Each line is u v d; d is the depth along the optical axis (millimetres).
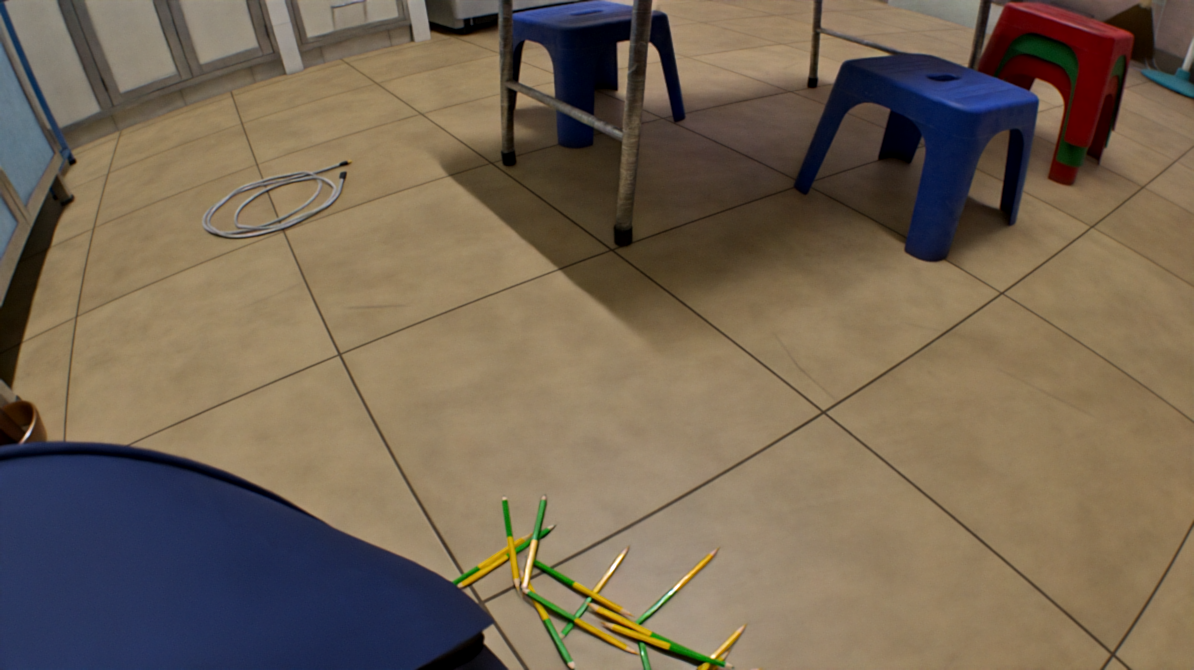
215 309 801
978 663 414
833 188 1011
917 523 524
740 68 1560
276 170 1159
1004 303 767
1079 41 884
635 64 680
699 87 1424
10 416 602
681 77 1490
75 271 916
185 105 1658
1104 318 740
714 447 604
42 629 88
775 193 995
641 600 484
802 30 1977
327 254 894
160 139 1429
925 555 498
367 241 916
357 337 744
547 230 917
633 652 446
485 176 1066
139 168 1274
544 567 503
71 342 758
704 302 777
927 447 591
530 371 692
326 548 169
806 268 830
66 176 1320
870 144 1165
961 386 653
